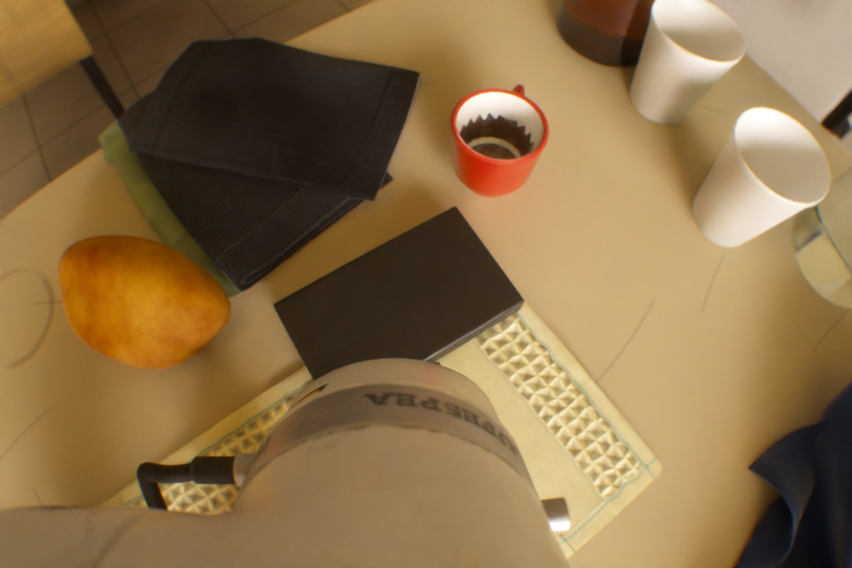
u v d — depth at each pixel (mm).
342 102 350
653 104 350
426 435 103
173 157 322
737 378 297
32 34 487
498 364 293
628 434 280
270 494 90
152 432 273
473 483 90
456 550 70
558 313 308
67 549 62
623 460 275
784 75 1191
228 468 150
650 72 330
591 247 325
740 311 313
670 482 273
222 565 65
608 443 278
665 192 344
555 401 286
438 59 380
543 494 268
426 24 395
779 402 291
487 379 290
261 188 321
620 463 274
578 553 259
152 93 352
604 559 257
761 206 270
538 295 312
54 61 530
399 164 343
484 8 405
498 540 75
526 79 376
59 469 261
